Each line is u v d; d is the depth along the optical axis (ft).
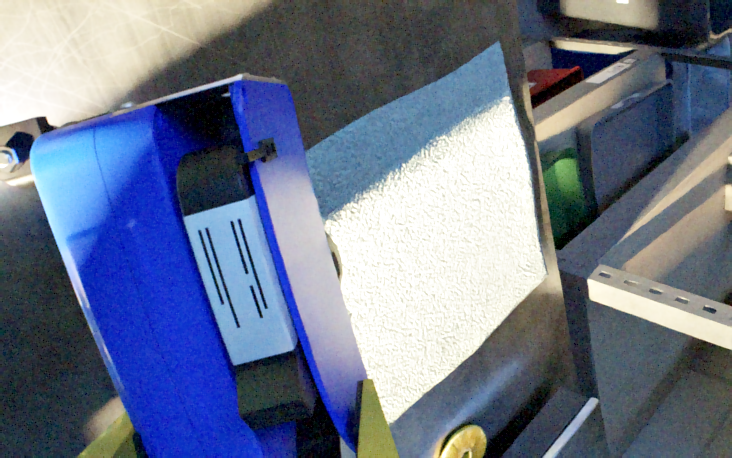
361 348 1.699
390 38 1.455
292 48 1.237
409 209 1.702
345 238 1.542
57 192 0.402
